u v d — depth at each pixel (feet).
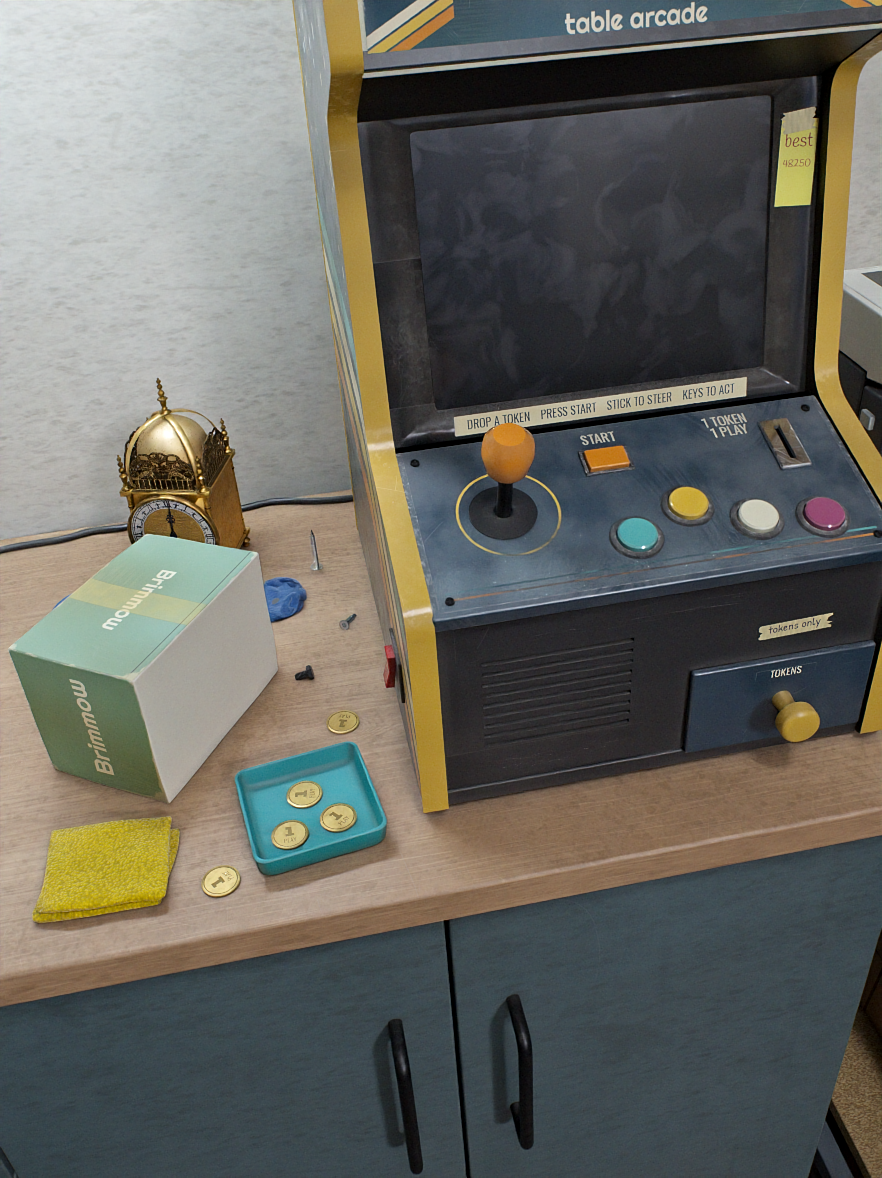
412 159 2.035
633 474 2.179
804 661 2.205
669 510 2.112
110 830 2.224
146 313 3.048
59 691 2.253
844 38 1.894
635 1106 2.798
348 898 2.103
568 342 2.236
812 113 2.120
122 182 2.839
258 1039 2.321
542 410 2.277
